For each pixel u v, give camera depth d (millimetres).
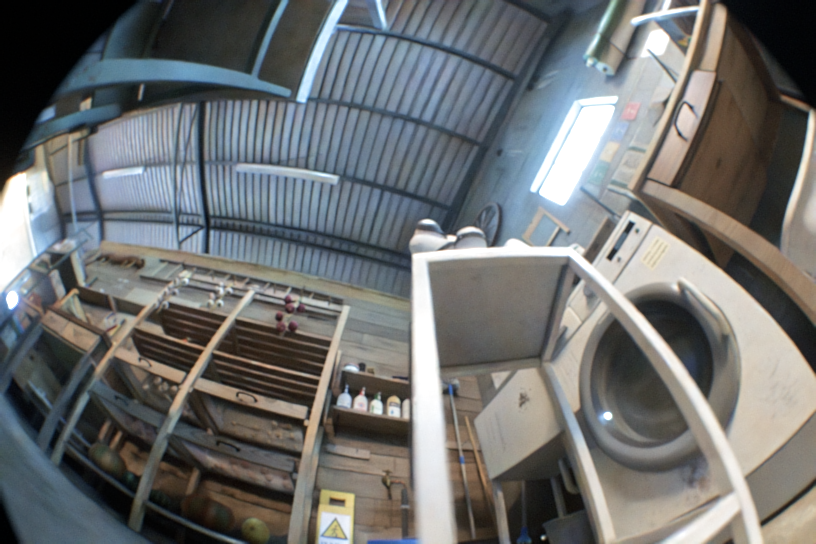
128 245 1895
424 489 195
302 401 1479
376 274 6015
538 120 2152
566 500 1173
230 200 4169
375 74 2571
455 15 1643
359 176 4205
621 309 354
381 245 5564
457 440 1866
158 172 2914
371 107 2983
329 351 1498
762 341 193
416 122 3243
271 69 385
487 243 3060
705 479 255
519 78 2322
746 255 230
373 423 1738
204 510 711
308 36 336
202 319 1352
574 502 1115
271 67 379
